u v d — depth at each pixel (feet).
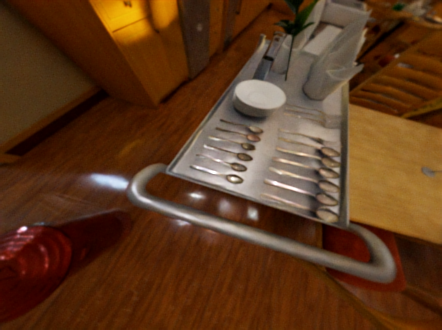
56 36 2.544
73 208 2.847
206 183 0.815
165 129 4.034
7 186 2.870
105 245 2.065
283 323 2.475
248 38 7.385
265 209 3.359
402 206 1.364
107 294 2.349
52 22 2.260
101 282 2.406
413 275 3.123
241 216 3.212
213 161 0.897
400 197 1.409
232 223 0.555
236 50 6.643
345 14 3.438
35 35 2.532
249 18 7.373
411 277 3.099
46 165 3.156
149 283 2.482
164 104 4.469
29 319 2.118
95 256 1.909
